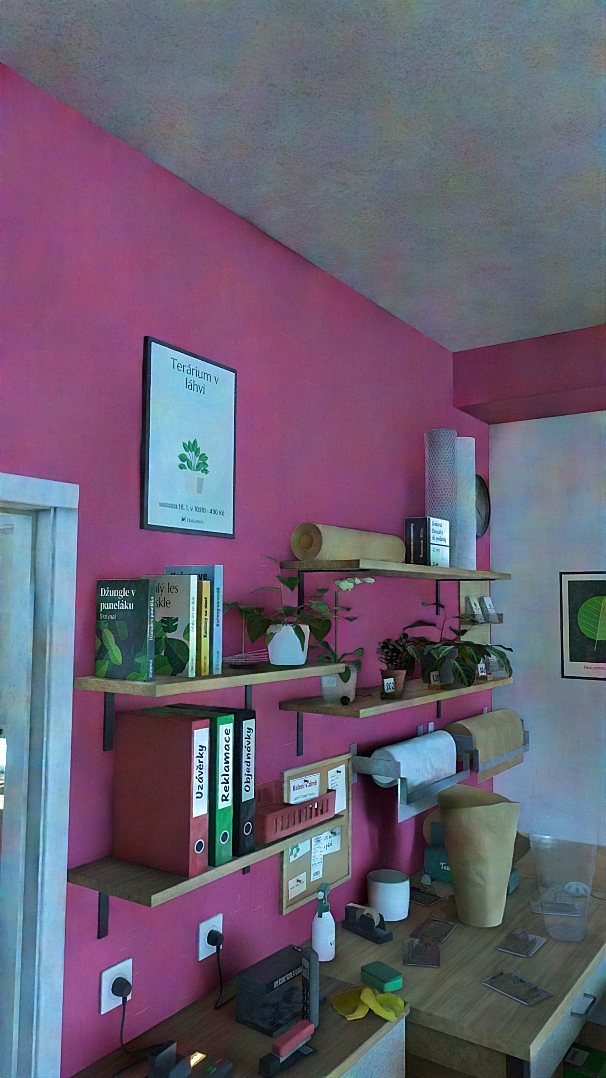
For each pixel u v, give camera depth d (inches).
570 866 114.73
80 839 64.34
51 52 59.86
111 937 66.63
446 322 116.23
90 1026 64.53
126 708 68.90
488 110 66.41
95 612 66.47
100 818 66.11
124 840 65.41
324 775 93.22
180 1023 70.43
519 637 136.47
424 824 111.36
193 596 65.71
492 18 56.08
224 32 57.59
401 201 81.39
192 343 77.74
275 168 75.38
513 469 139.08
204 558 77.98
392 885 95.13
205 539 78.21
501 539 139.44
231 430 81.17
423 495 119.10
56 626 62.63
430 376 122.72
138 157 72.68
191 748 62.05
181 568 70.21
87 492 66.26
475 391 127.19
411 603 114.48
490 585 139.96
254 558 84.56
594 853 120.81
